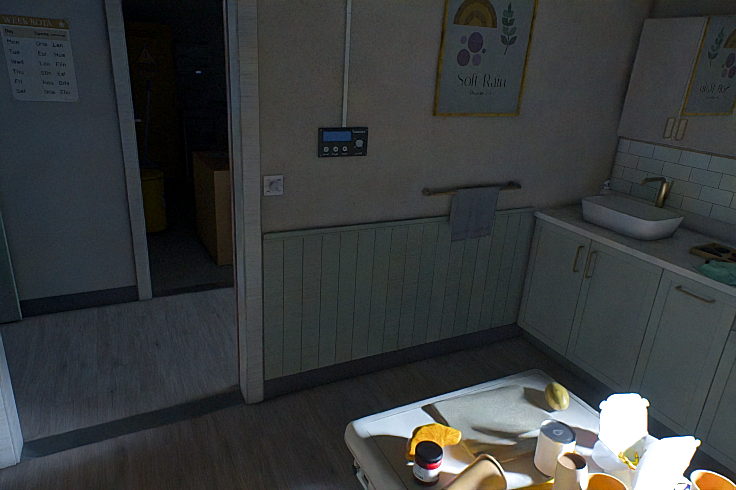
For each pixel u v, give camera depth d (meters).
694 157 2.683
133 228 3.231
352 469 1.475
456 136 2.517
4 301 3.004
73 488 1.985
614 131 3.015
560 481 1.070
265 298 2.332
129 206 3.177
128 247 3.268
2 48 2.662
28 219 2.969
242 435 2.291
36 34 2.701
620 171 3.069
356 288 2.546
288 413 2.445
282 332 2.437
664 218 2.660
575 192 3.044
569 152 2.908
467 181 2.645
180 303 3.407
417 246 2.631
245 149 2.056
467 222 2.649
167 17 6.014
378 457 1.257
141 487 2.002
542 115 2.722
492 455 1.266
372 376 2.763
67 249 3.114
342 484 2.067
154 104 5.846
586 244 2.646
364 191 2.386
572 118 2.828
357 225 2.411
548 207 2.984
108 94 2.934
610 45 2.769
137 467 2.093
